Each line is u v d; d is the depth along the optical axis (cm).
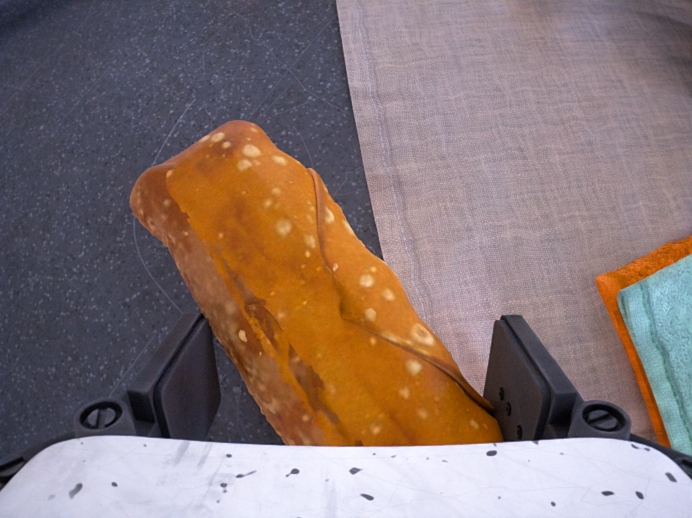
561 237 16.1
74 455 5.1
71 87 19.9
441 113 17.9
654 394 13.1
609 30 19.1
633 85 18.1
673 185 16.5
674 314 13.6
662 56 18.6
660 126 17.4
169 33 20.5
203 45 20.0
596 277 15.3
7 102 20.1
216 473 5.1
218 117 18.6
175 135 18.5
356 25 19.7
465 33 19.3
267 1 20.7
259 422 14.7
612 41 18.9
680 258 14.7
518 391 10.2
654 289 13.6
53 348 15.8
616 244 15.8
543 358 9.9
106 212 17.5
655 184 16.5
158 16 21.0
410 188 17.0
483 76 18.4
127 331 15.9
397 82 18.5
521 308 15.3
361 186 17.2
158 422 8.8
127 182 17.9
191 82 19.3
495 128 17.6
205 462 5.3
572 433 7.7
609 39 19.0
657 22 19.3
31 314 16.3
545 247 16.0
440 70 18.6
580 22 19.3
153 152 18.3
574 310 15.2
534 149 17.2
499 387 11.6
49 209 17.8
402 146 17.5
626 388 14.2
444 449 5.6
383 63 18.9
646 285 13.6
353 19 19.8
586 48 18.8
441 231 16.4
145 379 8.8
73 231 17.3
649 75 18.2
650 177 16.6
